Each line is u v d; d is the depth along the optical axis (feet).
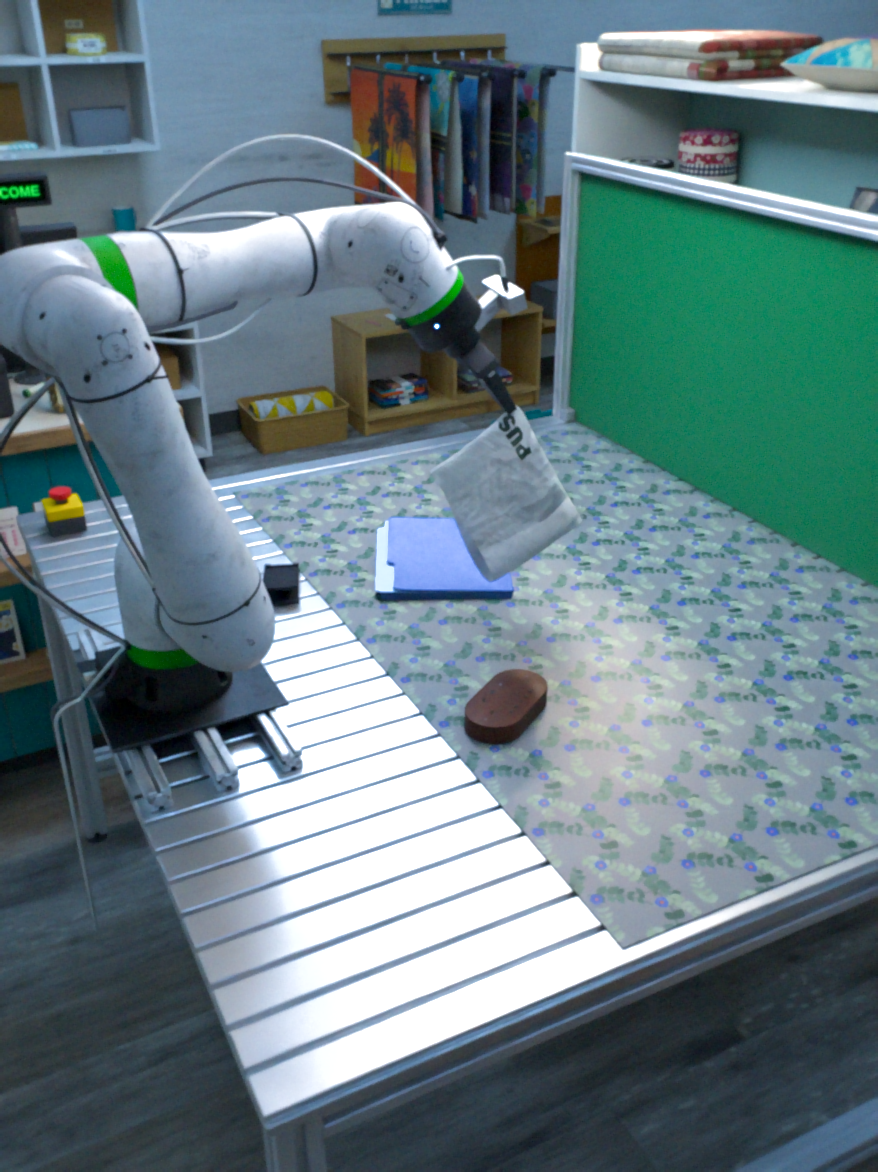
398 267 4.682
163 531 4.285
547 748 5.166
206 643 4.583
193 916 4.275
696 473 7.775
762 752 5.129
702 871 4.453
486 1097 6.677
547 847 4.580
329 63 14.925
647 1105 6.625
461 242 16.970
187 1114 6.601
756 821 4.713
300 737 5.273
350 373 16.250
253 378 16.327
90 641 5.898
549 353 18.550
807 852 4.546
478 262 17.243
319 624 6.196
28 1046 7.034
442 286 4.789
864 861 4.512
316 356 16.642
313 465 8.229
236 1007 3.898
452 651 5.918
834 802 4.818
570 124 17.002
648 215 7.642
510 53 16.104
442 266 4.775
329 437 16.030
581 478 7.949
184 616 4.509
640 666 5.774
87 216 14.389
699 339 7.442
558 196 17.354
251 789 4.941
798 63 6.705
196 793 4.918
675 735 5.248
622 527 7.235
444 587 6.406
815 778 4.962
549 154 17.046
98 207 14.405
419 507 7.537
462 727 5.316
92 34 13.125
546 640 6.008
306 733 5.300
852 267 6.172
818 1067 6.851
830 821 4.711
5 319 4.068
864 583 6.568
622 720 5.356
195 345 14.171
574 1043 7.005
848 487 6.542
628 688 5.597
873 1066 6.858
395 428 16.523
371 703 5.541
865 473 6.404
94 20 13.345
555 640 6.008
